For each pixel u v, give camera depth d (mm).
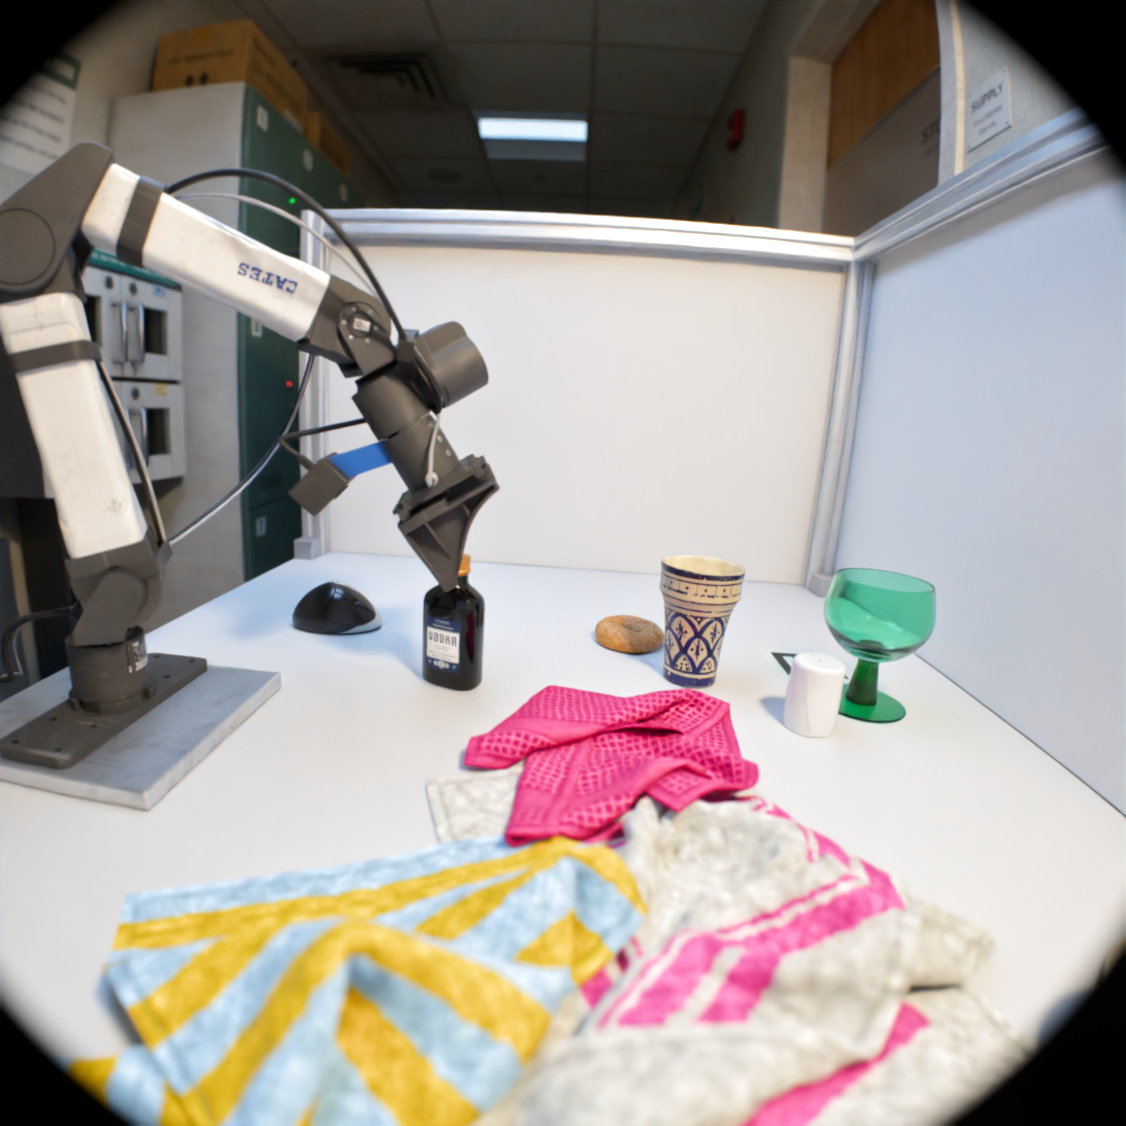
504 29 2134
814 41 1530
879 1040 232
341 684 620
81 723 451
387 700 593
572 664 707
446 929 299
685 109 2684
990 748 550
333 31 2141
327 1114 198
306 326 483
